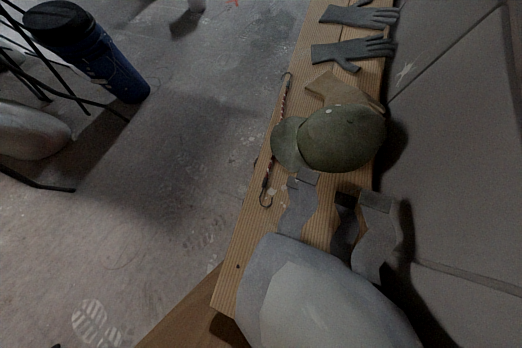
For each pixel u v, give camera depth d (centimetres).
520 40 20.6
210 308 34.0
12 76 136.4
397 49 44.1
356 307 16.1
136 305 67.8
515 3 23.5
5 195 95.5
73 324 68.4
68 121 113.8
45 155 100.0
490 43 23.2
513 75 20.2
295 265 18.8
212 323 30.4
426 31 35.6
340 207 30.3
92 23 82.3
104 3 169.9
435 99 27.4
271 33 127.2
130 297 69.1
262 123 95.8
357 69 42.2
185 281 68.6
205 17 146.1
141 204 84.5
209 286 41.9
